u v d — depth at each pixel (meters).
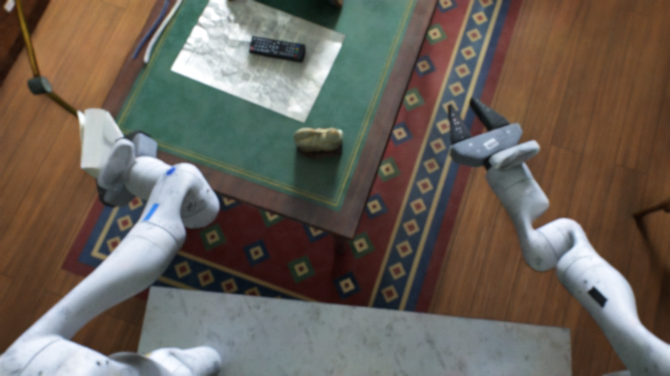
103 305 0.602
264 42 1.343
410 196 2.025
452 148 0.909
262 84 1.333
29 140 2.121
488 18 2.237
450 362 1.197
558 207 2.007
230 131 1.299
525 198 0.829
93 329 1.911
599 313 0.647
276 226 2.001
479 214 2.005
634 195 2.015
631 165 2.049
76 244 1.998
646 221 1.987
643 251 1.956
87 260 1.978
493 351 1.202
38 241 2.005
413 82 2.160
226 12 1.394
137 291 0.633
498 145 0.900
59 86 2.186
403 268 1.949
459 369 1.192
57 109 2.157
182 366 0.926
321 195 1.250
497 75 2.165
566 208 2.006
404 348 1.207
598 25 2.222
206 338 1.221
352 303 1.916
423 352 1.204
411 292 1.924
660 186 2.023
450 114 0.952
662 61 2.170
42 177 2.077
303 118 1.306
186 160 1.281
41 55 2.228
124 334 1.904
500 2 2.258
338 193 1.250
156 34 1.368
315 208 1.242
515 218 0.838
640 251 1.956
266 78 1.338
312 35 1.370
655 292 1.914
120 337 1.902
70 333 0.578
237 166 1.274
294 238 1.987
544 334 1.210
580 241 0.753
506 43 2.205
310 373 1.195
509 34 2.217
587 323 1.887
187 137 1.297
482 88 2.147
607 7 2.245
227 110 1.315
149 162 0.822
